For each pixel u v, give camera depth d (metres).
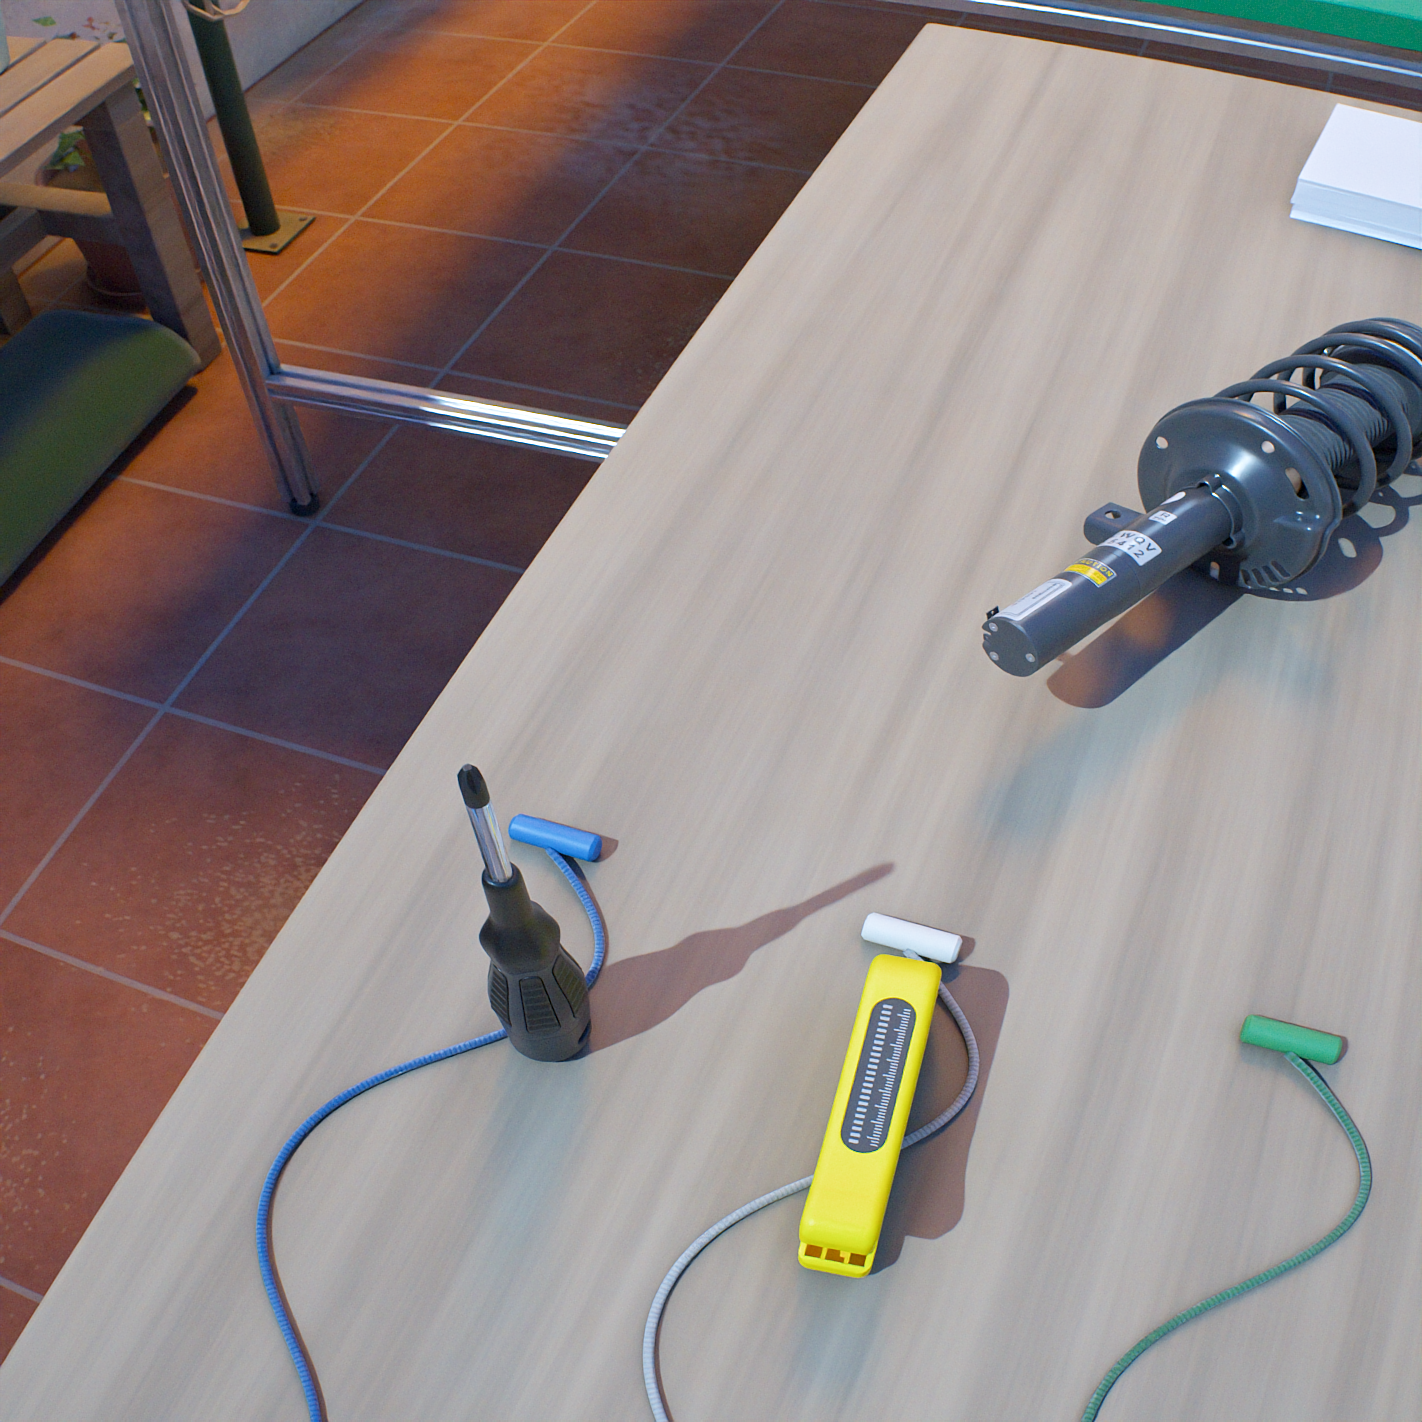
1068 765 0.538
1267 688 0.558
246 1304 0.421
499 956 0.412
